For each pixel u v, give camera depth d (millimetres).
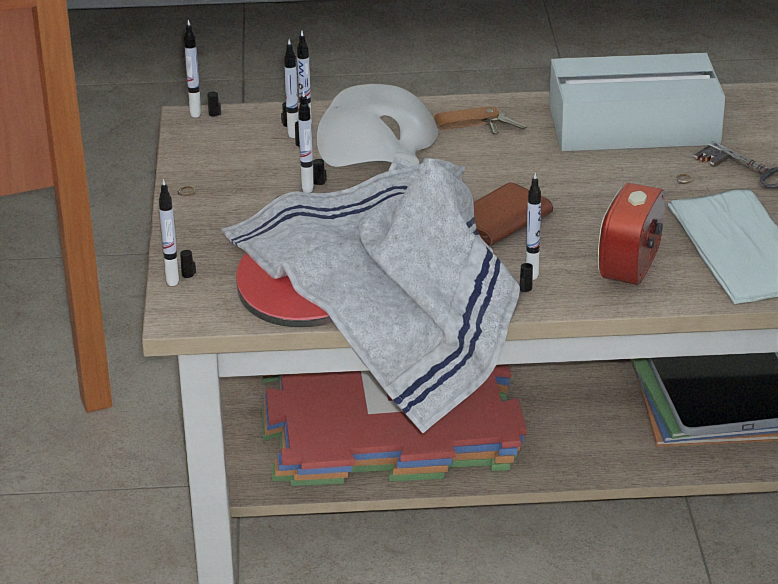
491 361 2189
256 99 3615
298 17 3902
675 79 2532
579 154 2515
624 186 2263
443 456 2446
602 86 2519
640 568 2526
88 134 3514
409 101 2517
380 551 2562
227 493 2363
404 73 3693
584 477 2460
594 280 2269
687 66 2562
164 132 2580
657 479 2455
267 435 2530
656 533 2583
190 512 2634
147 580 2522
